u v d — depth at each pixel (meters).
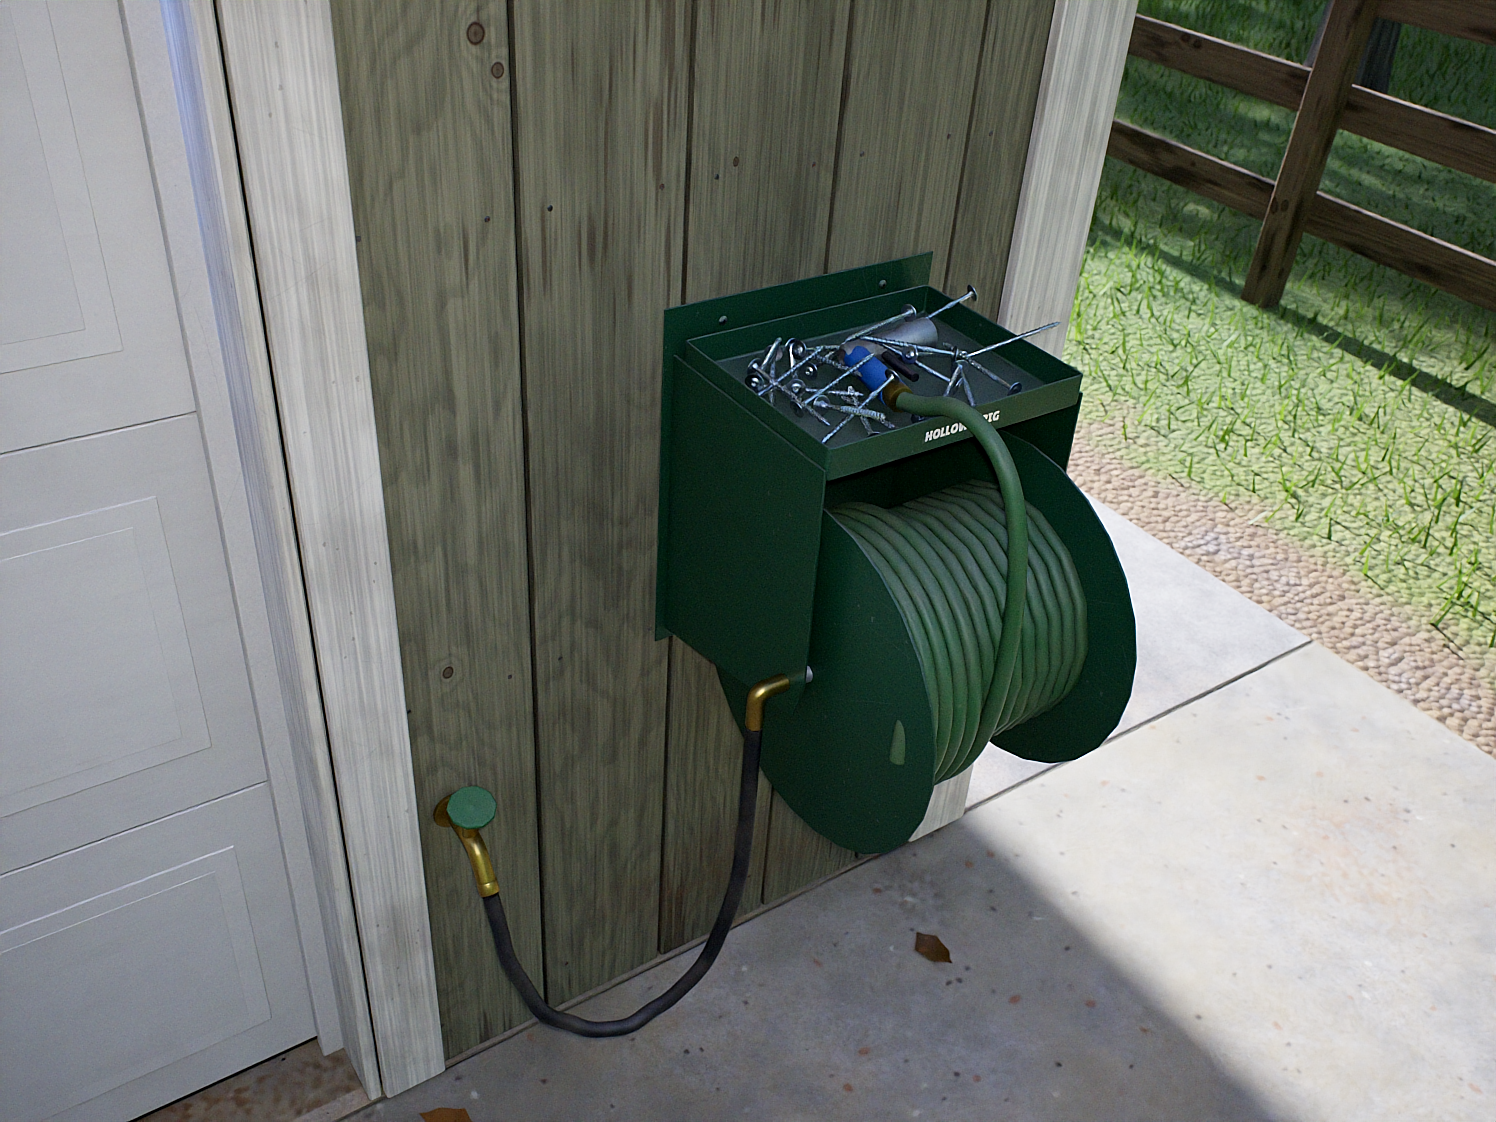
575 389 1.522
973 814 2.531
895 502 1.860
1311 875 2.459
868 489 1.892
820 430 1.471
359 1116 1.951
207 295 1.343
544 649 1.702
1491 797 2.661
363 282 1.312
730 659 1.664
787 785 1.703
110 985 1.755
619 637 1.768
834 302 1.673
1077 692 1.657
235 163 1.188
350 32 1.186
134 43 1.192
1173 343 4.352
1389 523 3.493
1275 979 2.260
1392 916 2.391
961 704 1.486
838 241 1.632
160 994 1.812
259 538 1.484
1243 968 2.275
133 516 1.448
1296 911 2.386
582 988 2.126
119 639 1.510
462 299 1.383
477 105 1.286
